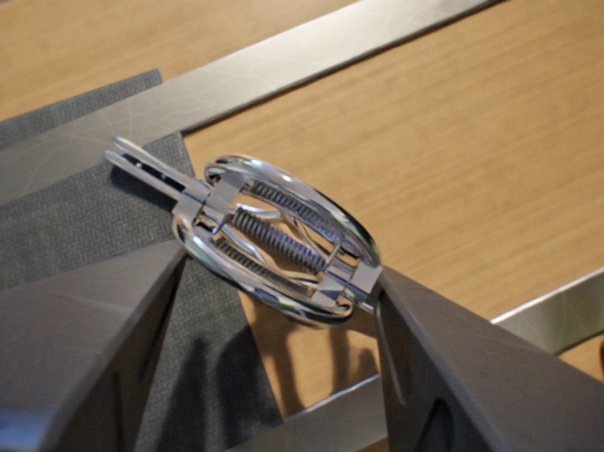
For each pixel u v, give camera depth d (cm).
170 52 12.6
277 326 12.0
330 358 12.0
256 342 11.9
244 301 12.0
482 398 5.1
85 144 12.1
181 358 11.6
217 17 12.8
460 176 12.5
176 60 12.6
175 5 12.7
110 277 7.0
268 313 12.0
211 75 12.4
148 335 7.0
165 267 7.8
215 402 11.6
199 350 11.7
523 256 12.4
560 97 12.9
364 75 12.7
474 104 12.8
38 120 12.1
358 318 12.1
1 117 12.3
